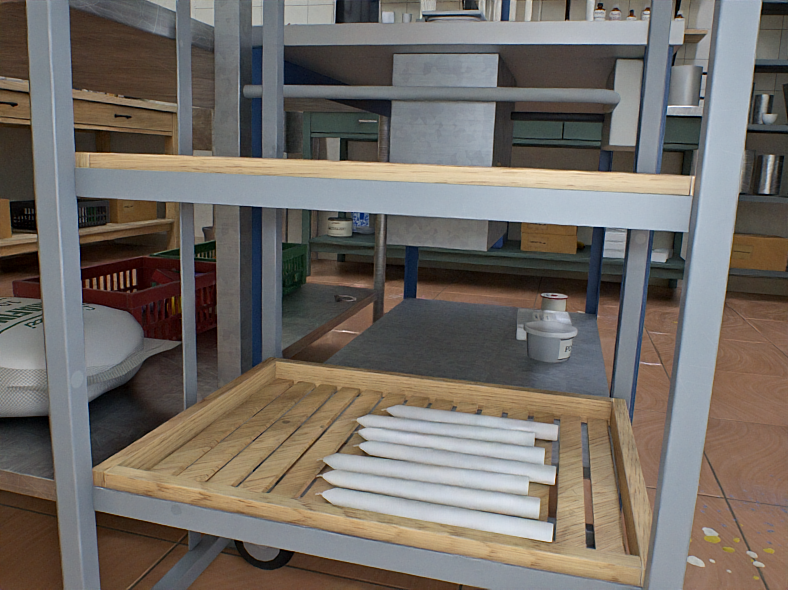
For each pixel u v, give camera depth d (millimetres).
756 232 3423
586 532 853
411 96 868
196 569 756
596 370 1427
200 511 541
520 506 562
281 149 885
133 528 1069
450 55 961
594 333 1751
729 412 1699
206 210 4227
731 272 3224
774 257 3185
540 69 1085
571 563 473
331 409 800
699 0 3297
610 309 2918
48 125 492
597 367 1450
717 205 384
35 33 481
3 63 1159
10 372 928
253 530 531
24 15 738
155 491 558
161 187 498
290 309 1797
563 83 1250
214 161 490
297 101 1763
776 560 1042
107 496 564
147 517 557
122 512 563
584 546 527
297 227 4085
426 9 1628
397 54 981
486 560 484
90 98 3283
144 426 989
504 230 1263
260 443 696
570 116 1163
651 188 415
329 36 934
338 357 1451
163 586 709
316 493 583
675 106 2824
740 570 1014
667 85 842
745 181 3174
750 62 366
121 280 3146
